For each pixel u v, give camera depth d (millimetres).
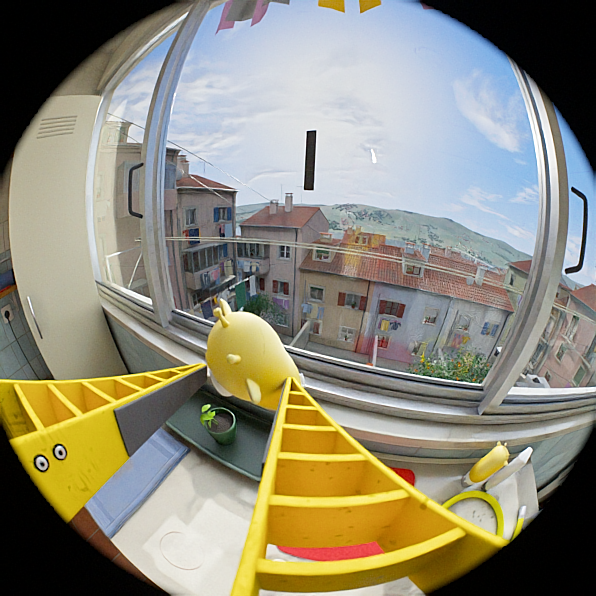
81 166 347
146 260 437
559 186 76
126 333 588
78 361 501
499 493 124
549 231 128
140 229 409
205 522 168
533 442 162
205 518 176
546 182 105
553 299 140
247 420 384
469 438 230
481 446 215
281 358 95
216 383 99
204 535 143
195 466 270
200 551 109
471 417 257
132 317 573
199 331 500
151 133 301
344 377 381
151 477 209
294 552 137
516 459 126
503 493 117
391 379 345
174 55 185
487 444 208
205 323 490
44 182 210
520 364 195
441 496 192
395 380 342
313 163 258
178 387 74
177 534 126
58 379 381
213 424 321
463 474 217
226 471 275
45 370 458
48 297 356
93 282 568
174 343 481
